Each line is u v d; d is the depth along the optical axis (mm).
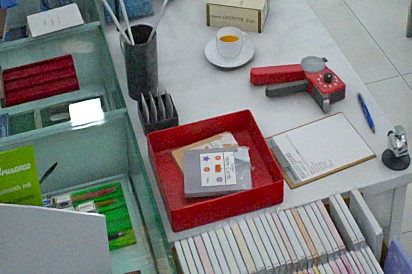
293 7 2215
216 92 1931
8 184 1342
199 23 2167
